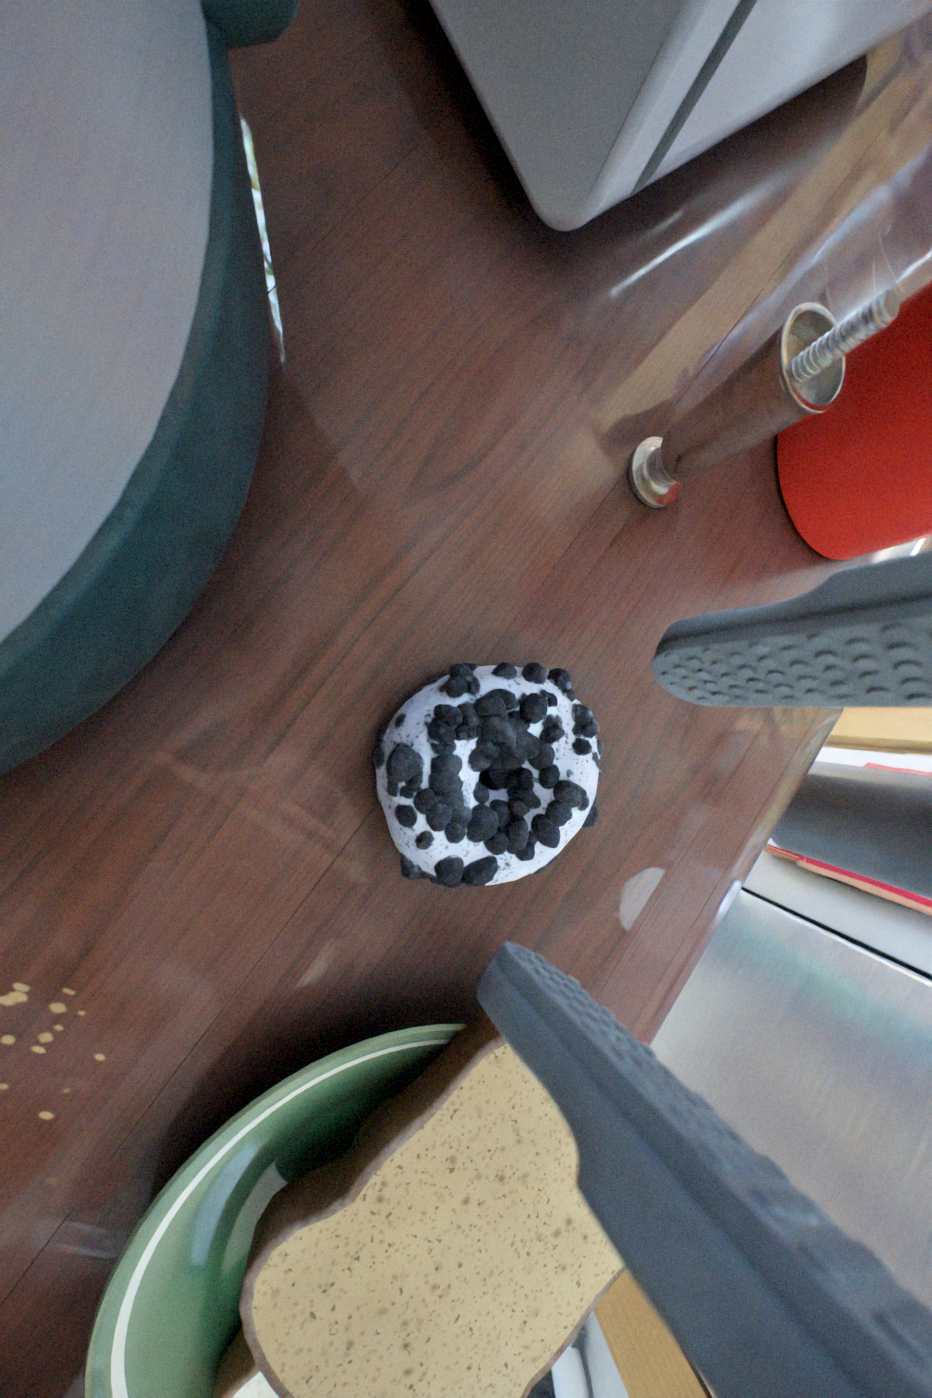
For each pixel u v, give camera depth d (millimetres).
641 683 165
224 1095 125
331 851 130
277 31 63
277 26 62
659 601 165
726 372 167
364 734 130
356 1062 120
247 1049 126
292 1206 107
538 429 142
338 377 120
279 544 118
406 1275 110
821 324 106
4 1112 107
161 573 74
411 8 119
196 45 52
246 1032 126
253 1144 116
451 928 146
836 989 739
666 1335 624
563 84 102
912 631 52
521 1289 118
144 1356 109
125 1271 103
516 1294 117
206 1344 119
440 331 128
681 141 114
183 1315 115
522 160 119
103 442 52
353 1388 105
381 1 116
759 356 107
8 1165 109
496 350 135
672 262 154
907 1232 541
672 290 155
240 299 69
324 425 120
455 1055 121
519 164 120
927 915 759
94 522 57
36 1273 113
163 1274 110
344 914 133
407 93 120
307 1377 103
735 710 184
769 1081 732
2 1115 107
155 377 55
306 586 121
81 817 108
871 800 345
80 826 108
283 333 114
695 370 162
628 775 167
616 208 145
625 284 148
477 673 122
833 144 176
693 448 132
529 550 144
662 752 172
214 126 59
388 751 114
